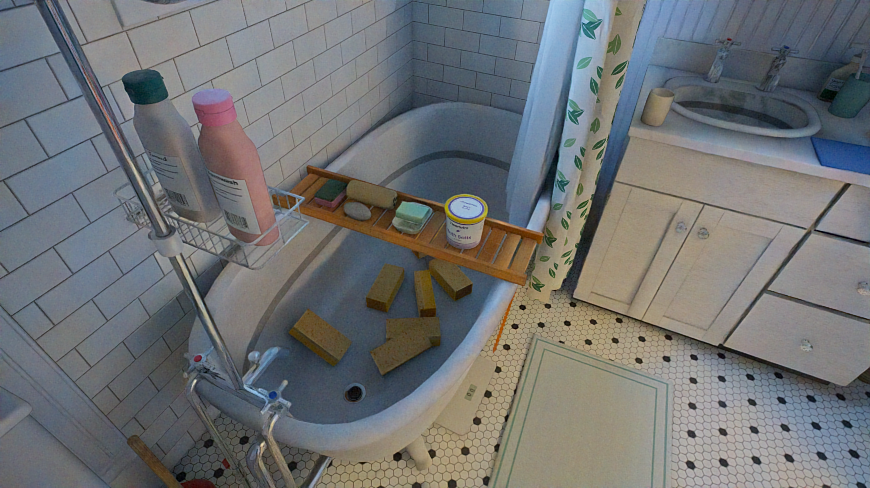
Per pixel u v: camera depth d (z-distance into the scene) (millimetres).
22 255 838
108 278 1003
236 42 1123
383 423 908
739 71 1528
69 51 432
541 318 1836
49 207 854
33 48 762
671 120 1322
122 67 896
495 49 1837
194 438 1435
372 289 1656
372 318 1630
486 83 1940
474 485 1371
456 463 1416
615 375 1649
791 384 1654
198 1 987
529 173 1431
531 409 1544
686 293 1592
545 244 1543
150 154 598
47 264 881
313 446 884
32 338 902
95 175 911
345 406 1385
